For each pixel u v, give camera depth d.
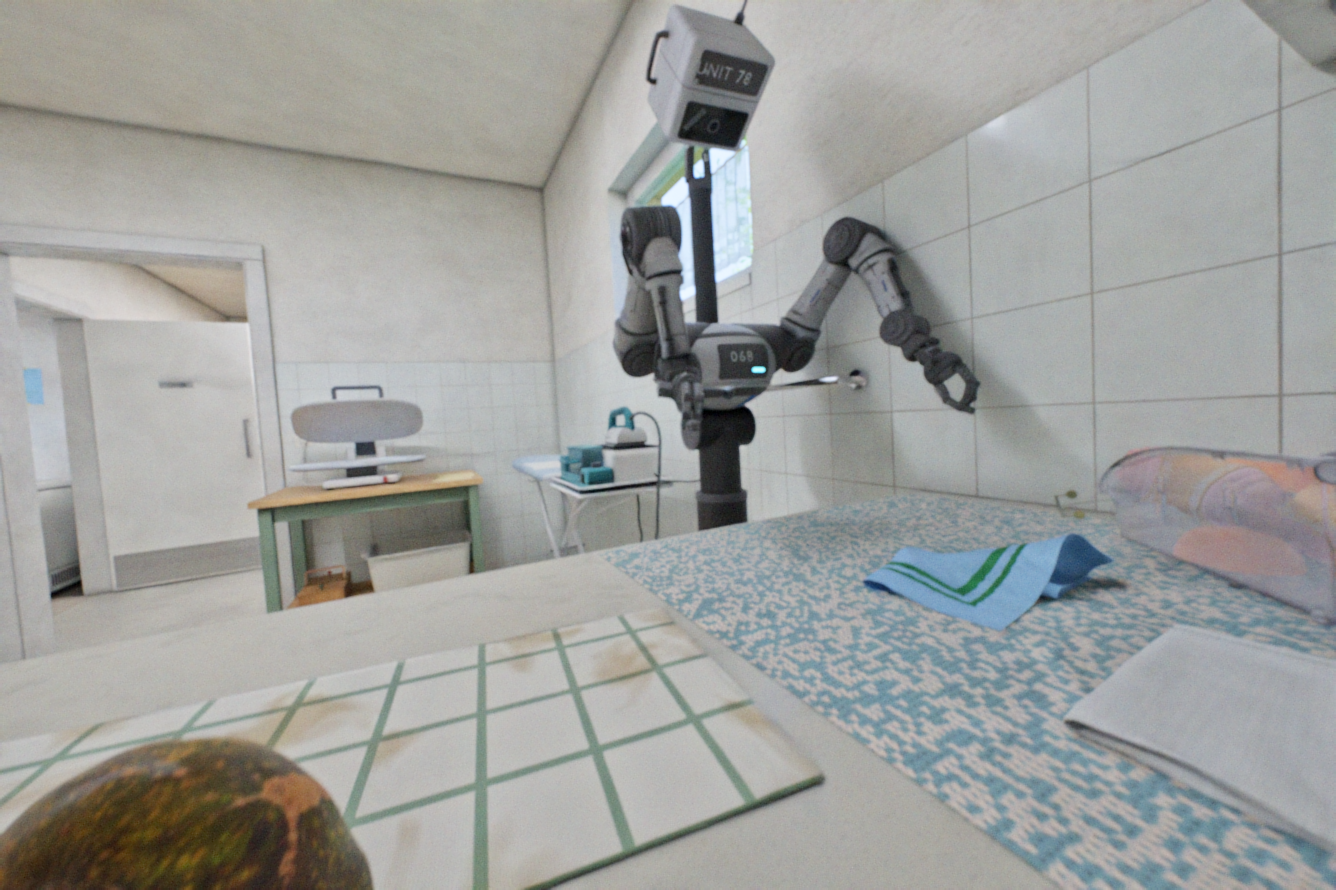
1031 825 0.176
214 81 2.034
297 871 0.120
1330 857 0.157
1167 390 0.560
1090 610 0.344
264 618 0.430
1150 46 0.552
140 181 2.290
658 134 1.733
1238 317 0.507
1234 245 0.506
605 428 2.350
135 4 1.659
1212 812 0.176
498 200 3.021
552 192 2.935
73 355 3.315
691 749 0.224
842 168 0.964
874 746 0.221
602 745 0.231
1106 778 0.195
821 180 1.016
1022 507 0.672
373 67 2.011
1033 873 0.159
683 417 0.576
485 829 0.187
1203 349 0.532
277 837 0.120
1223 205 0.511
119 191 2.258
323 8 1.720
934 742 0.221
